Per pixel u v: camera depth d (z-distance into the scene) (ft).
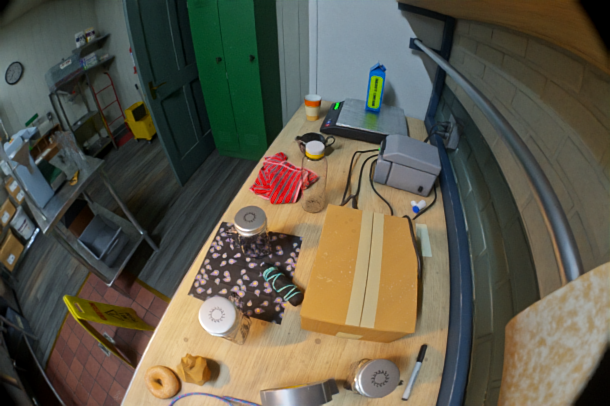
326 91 3.858
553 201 0.327
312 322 1.200
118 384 2.649
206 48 4.919
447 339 1.246
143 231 4.581
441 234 1.907
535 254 0.739
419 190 2.179
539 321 0.188
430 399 0.934
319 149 1.684
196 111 6.587
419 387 1.024
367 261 1.330
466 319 1.181
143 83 4.197
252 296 1.609
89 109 7.477
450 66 1.243
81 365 2.631
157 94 4.767
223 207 6.163
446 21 2.061
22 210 4.231
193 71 5.790
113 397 2.367
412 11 2.205
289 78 6.328
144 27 3.495
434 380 1.034
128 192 6.733
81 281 4.276
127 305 4.064
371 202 2.220
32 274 3.964
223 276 1.722
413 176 2.123
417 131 3.202
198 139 7.023
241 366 1.237
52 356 2.392
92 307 2.642
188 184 6.857
